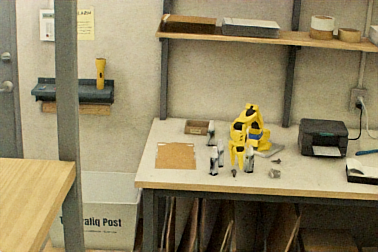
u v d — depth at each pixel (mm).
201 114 3039
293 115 3047
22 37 2843
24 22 2810
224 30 2603
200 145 2736
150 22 2830
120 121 3048
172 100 3004
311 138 2662
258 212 3143
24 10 2784
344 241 3041
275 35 2650
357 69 2945
